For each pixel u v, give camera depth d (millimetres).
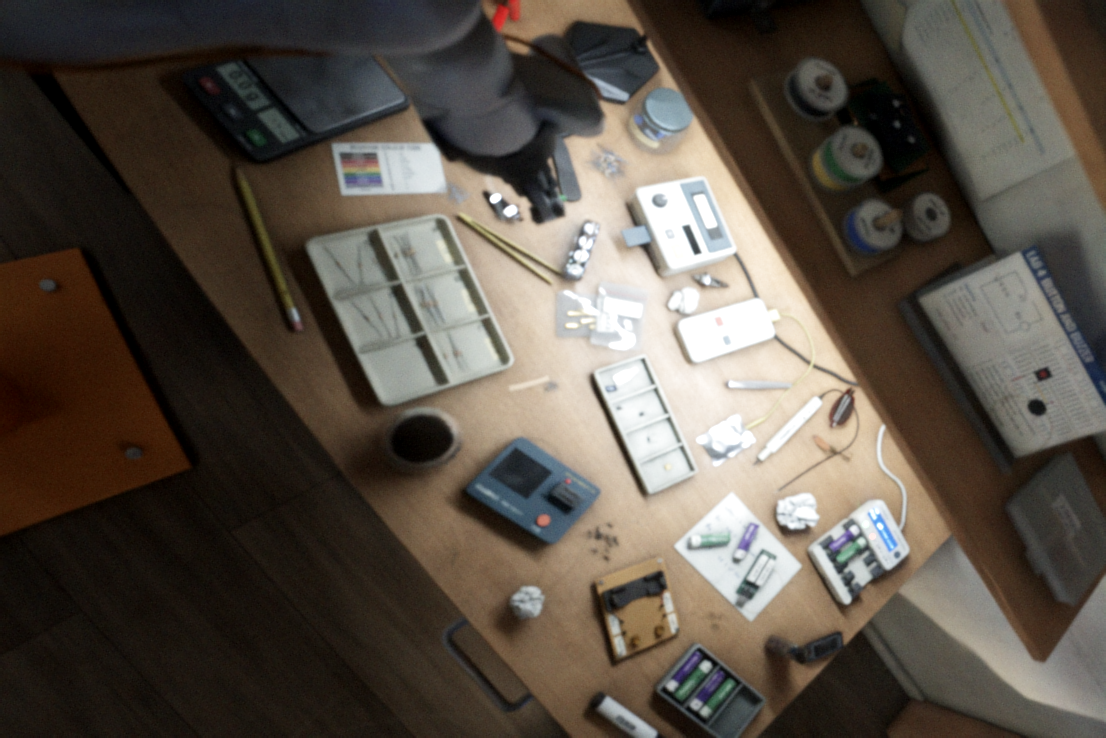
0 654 779
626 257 842
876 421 1063
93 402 888
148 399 933
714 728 809
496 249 742
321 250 629
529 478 711
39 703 797
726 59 581
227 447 998
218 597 958
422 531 651
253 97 596
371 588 1096
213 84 575
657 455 815
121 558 889
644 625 773
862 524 976
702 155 937
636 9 540
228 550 977
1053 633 735
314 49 332
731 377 912
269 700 976
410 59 392
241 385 1022
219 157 585
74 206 909
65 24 249
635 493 801
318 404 611
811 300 610
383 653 1090
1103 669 1137
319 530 1061
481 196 740
